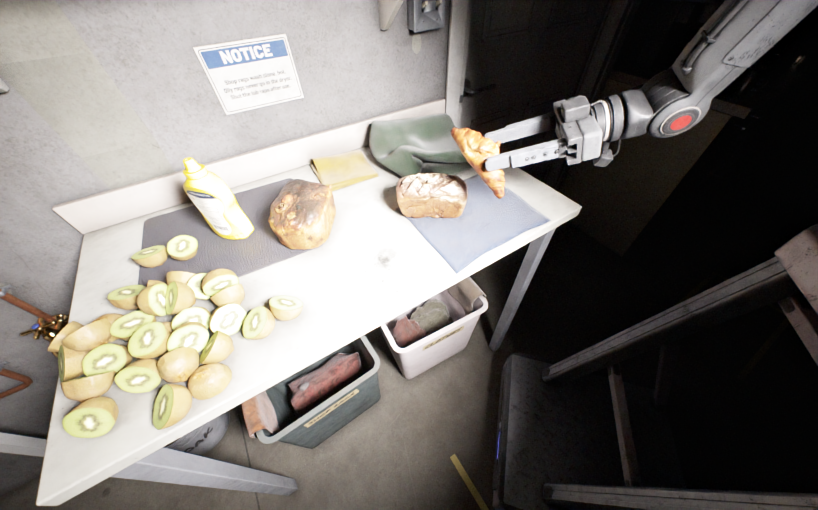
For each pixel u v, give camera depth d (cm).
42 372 88.0
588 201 184.6
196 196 59.5
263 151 80.8
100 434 41.7
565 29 123.3
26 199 62.7
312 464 113.8
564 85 145.7
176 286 50.4
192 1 57.7
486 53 109.9
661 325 73.4
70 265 74.6
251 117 75.6
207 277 52.8
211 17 60.5
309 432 101.1
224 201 60.2
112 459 40.3
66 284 76.8
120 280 61.2
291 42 70.2
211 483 66.7
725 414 122.8
